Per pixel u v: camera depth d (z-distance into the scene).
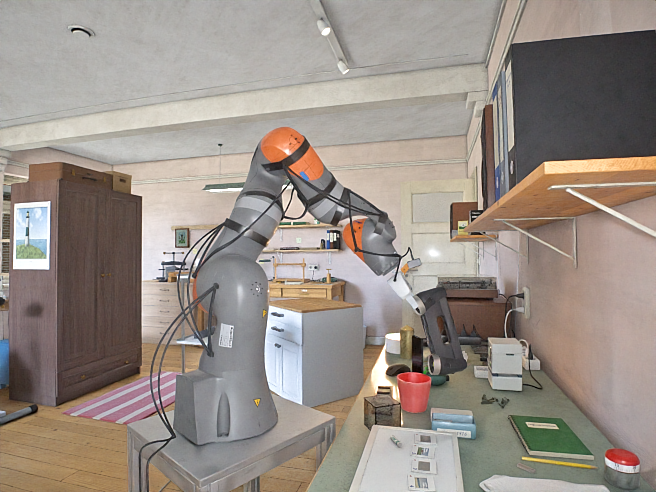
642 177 0.595
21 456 2.220
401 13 2.425
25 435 2.492
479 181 3.779
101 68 3.074
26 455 2.234
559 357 1.425
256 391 0.959
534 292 1.782
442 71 3.147
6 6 2.241
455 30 2.612
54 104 3.775
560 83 0.789
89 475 2.046
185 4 2.305
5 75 3.122
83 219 3.280
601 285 1.058
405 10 2.394
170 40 2.699
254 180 1.092
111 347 3.553
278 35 2.667
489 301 2.150
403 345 1.752
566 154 0.782
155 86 3.440
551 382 1.386
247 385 0.945
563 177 0.598
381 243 1.208
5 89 3.388
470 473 0.814
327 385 3.130
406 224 4.215
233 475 0.792
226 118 3.661
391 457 0.824
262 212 1.027
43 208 3.077
